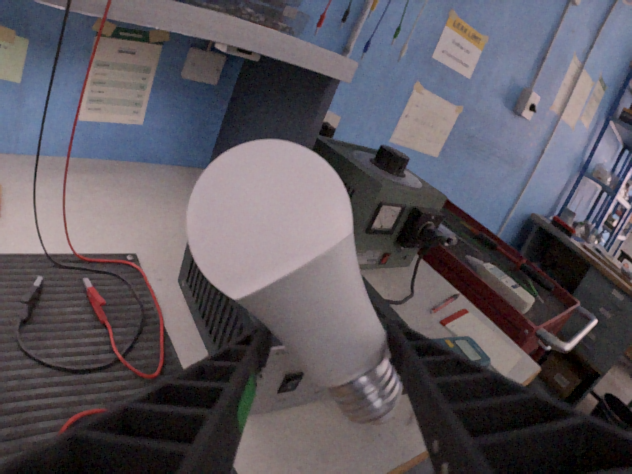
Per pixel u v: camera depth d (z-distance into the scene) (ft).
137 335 1.253
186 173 2.563
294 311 0.428
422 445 1.339
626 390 8.373
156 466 0.219
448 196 4.789
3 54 1.578
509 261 3.737
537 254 7.415
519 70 4.162
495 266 3.289
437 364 0.377
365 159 2.352
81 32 1.749
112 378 1.070
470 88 3.860
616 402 6.063
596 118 6.486
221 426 0.270
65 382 0.969
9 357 0.929
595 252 5.834
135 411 0.271
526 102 4.392
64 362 1.023
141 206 1.993
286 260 0.402
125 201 1.968
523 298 2.680
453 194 4.830
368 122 3.381
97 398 0.984
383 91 3.264
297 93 1.985
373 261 2.364
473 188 5.035
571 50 4.598
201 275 1.361
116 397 1.021
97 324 1.219
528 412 0.271
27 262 1.276
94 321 1.223
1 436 0.753
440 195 2.373
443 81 3.584
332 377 0.446
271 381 1.100
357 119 3.294
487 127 4.437
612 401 6.106
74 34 1.732
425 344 0.430
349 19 2.667
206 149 2.689
